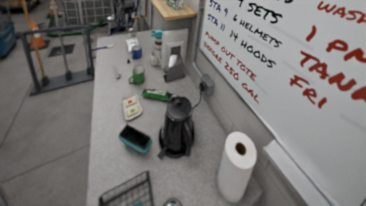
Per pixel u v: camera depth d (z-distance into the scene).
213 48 0.885
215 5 0.842
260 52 0.605
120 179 0.627
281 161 0.507
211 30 0.891
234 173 0.554
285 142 0.538
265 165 0.635
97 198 0.572
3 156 1.268
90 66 2.127
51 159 1.293
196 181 0.651
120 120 0.837
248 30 0.651
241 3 0.676
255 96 0.641
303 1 0.460
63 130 1.499
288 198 0.555
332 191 0.425
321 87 0.433
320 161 0.447
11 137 1.392
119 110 0.886
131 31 1.523
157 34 1.468
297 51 0.484
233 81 0.754
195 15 1.032
